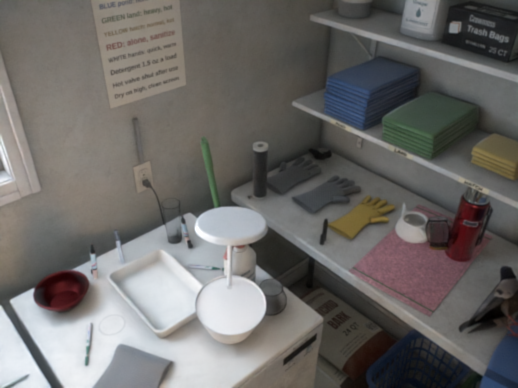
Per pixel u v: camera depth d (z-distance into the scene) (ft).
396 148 5.586
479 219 5.417
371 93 5.665
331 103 6.112
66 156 5.160
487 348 4.812
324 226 5.977
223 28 5.798
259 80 6.579
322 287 9.509
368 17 6.027
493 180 5.045
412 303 5.266
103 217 5.838
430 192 6.866
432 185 6.795
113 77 5.115
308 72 7.182
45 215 5.302
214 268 5.341
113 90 5.181
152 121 5.702
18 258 5.312
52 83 4.721
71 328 4.700
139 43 5.143
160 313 4.839
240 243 3.900
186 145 6.216
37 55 4.513
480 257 5.883
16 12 4.238
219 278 4.697
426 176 6.813
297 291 9.420
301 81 7.166
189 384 4.217
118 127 5.430
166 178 6.235
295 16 6.504
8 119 4.556
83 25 4.675
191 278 5.069
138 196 6.057
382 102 5.958
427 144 5.286
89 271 5.331
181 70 5.650
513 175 5.008
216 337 4.424
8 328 4.696
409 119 5.497
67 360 4.407
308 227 6.331
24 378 4.256
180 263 5.440
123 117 5.417
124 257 5.515
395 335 8.525
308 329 4.716
